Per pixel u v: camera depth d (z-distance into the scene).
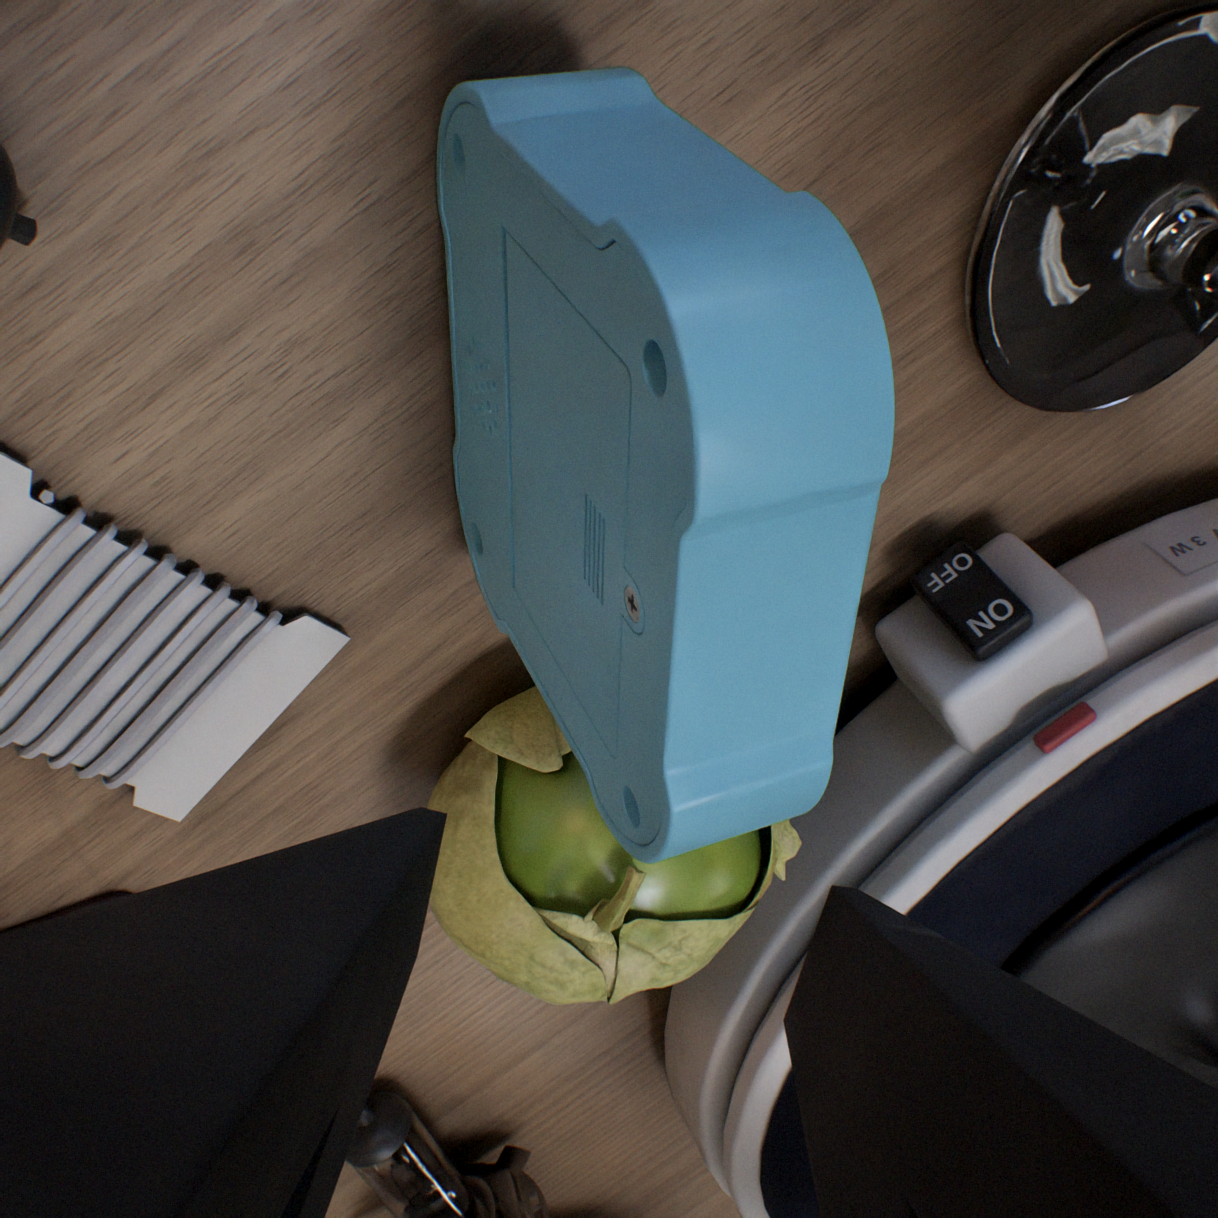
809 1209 0.316
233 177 0.160
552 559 0.160
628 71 0.152
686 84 0.176
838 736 0.264
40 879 0.216
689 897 0.207
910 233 0.206
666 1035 0.307
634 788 0.150
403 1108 0.284
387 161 0.167
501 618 0.192
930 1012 0.058
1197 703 0.242
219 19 0.149
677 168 0.133
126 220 0.159
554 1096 0.324
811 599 0.131
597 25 0.167
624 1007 0.312
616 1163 0.359
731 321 0.112
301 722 0.218
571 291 0.132
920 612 0.248
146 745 0.204
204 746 0.209
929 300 0.216
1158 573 0.251
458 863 0.209
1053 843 0.253
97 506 0.180
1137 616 0.246
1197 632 0.242
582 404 0.137
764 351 0.112
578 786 0.205
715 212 0.118
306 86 0.157
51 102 0.148
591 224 0.122
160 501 0.183
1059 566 0.260
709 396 0.111
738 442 0.113
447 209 0.169
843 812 0.257
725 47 0.175
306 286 0.173
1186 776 0.258
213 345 0.172
